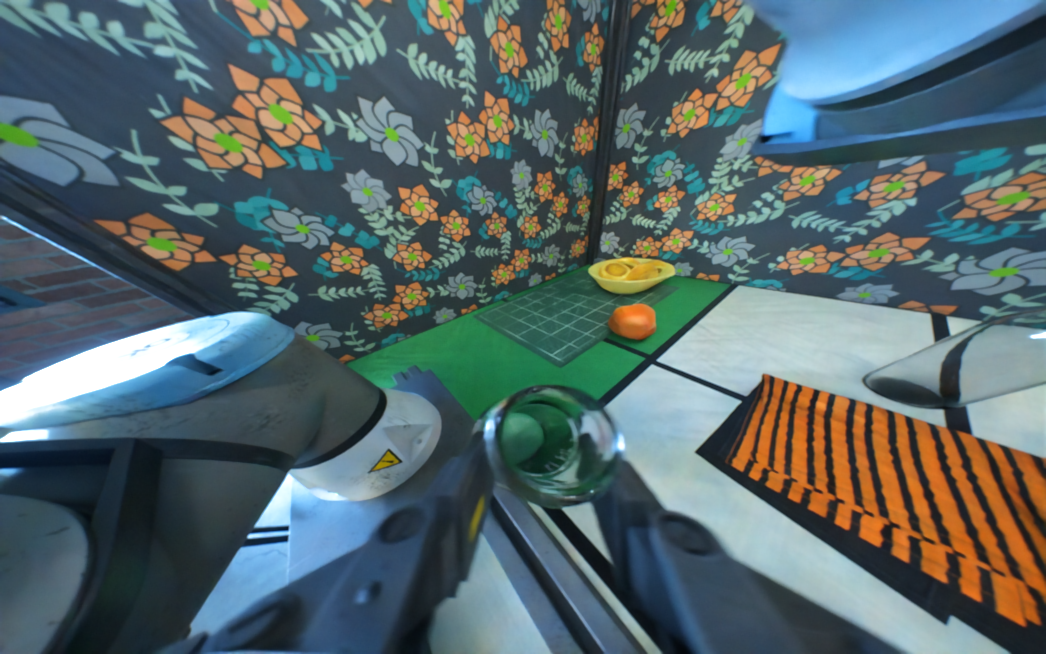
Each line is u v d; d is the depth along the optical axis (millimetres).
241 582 705
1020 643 124
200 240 255
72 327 961
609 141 503
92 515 58
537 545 158
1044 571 139
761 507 186
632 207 574
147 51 186
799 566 157
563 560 150
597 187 584
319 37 230
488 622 153
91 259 208
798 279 444
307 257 320
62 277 880
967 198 287
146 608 59
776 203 401
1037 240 274
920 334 324
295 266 317
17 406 75
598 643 123
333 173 290
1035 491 169
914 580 145
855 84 51
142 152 208
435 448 224
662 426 254
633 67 417
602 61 421
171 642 68
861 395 257
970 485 174
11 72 164
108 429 77
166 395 87
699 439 238
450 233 426
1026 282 294
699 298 486
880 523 164
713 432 236
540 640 144
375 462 175
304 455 141
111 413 81
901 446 201
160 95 199
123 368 89
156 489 69
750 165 394
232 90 218
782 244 428
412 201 360
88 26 170
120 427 78
